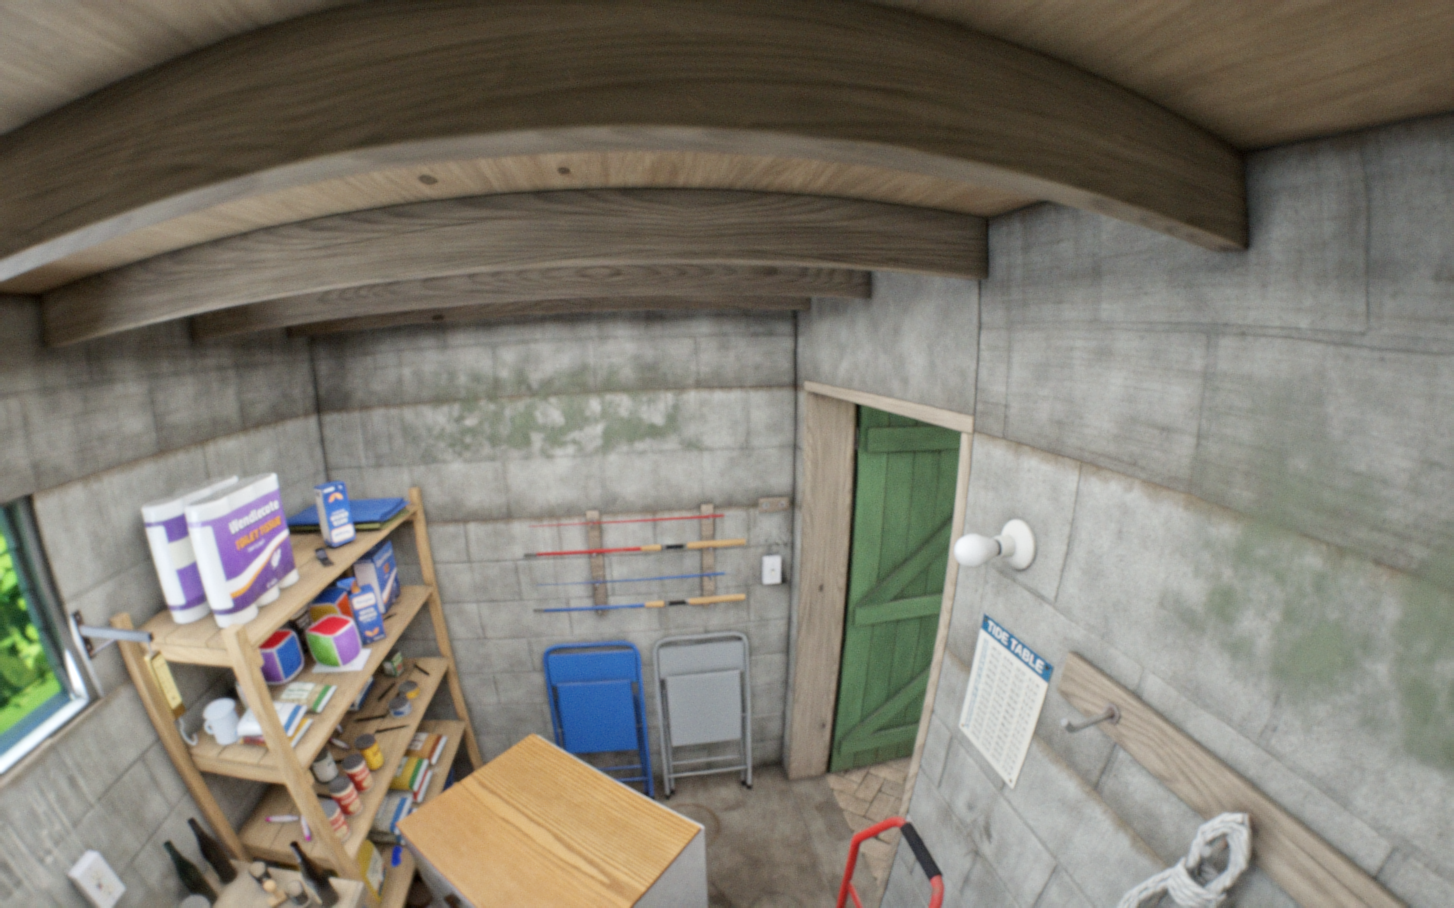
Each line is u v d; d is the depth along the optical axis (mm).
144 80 202
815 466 2067
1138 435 595
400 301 1187
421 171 580
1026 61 312
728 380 2074
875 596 2225
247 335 1346
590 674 2232
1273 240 359
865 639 2299
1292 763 333
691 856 1362
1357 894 207
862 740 2429
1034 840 748
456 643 2138
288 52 229
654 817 1420
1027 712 813
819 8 283
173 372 1016
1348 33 144
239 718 1057
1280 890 296
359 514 1596
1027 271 785
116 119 203
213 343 1180
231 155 239
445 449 1947
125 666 769
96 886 477
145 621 864
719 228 797
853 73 299
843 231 829
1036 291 770
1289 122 274
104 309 608
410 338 1824
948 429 2098
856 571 2203
